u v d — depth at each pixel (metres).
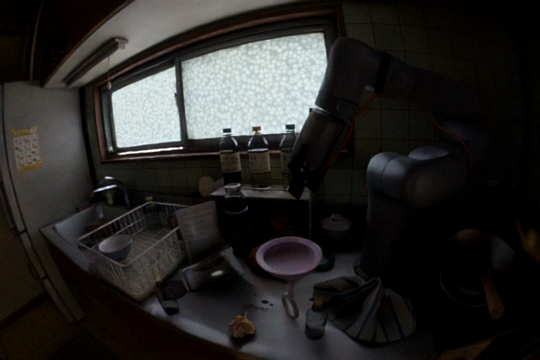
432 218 0.612
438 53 0.470
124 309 0.481
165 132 1.043
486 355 0.162
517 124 0.390
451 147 0.385
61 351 0.635
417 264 0.467
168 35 0.722
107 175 1.178
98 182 1.249
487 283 0.200
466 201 0.556
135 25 0.559
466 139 0.372
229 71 0.808
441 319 0.275
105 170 1.174
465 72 0.447
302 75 0.723
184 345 0.405
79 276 0.605
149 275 0.524
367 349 0.275
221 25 0.686
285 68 0.735
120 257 0.527
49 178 0.899
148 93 1.017
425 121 0.557
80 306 0.929
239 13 0.635
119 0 0.402
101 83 1.010
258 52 0.748
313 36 0.665
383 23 0.510
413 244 0.556
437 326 0.269
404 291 0.389
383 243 0.420
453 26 0.408
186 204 0.955
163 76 0.957
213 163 0.865
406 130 0.590
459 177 0.306
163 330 0.416
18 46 0.715
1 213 0.786
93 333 0.896
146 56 0.835
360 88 0.303
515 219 0.299
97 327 0.958
